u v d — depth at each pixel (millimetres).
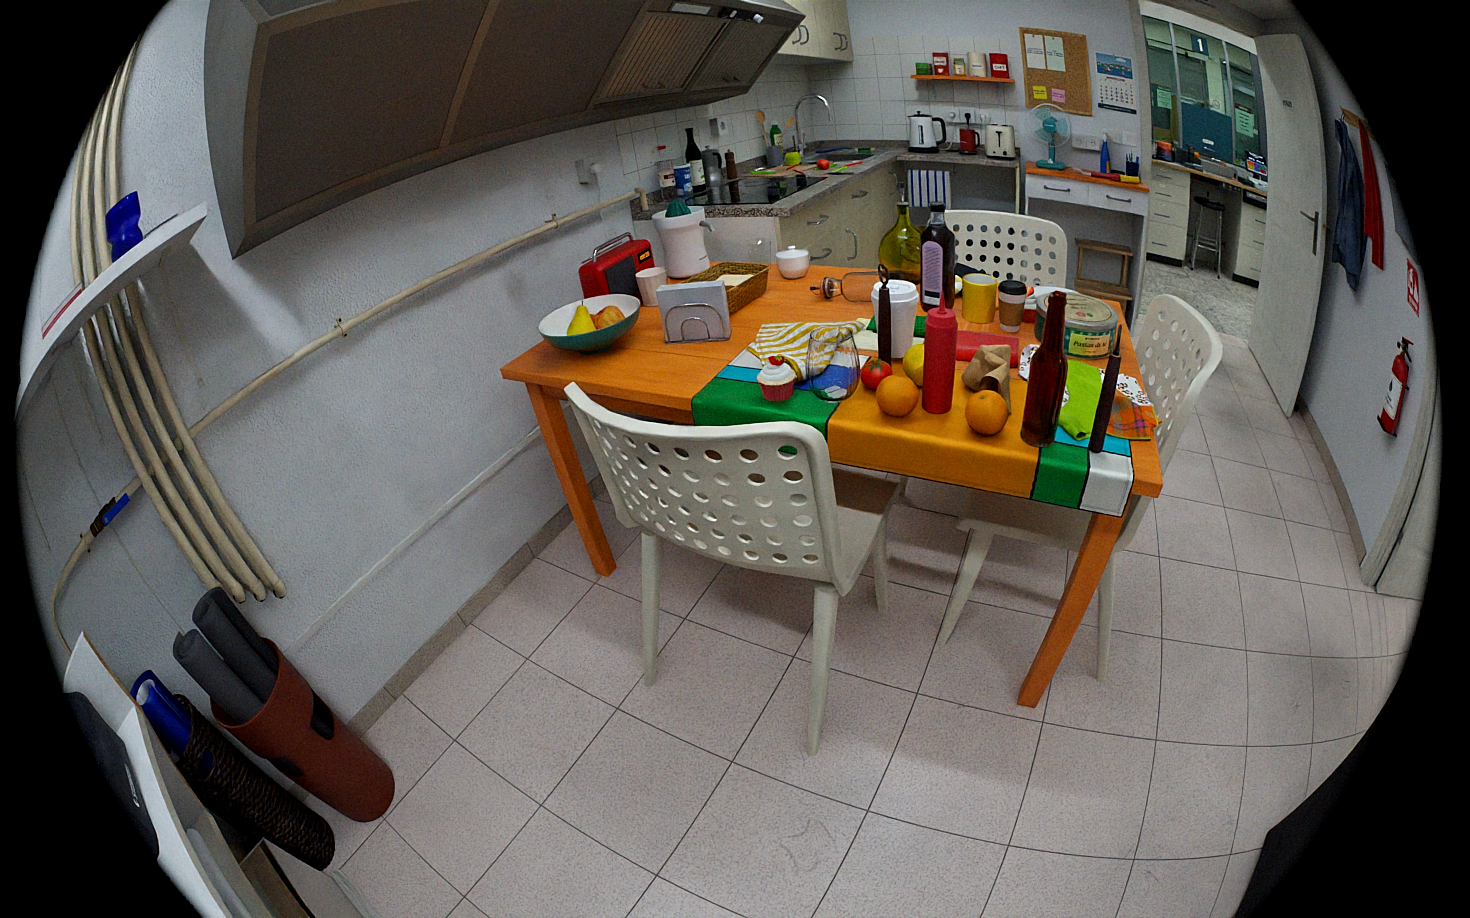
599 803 1090
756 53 1815
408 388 1317
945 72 2500
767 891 879
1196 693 979
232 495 898
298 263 965
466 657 1484
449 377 1429
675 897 882
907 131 2910
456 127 1014
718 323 1244
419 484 1392
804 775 1107
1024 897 732
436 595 1481
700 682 1362
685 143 2124
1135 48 1876
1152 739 934
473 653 1496
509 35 885
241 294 850
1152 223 3457
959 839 898
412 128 900
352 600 1222
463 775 1149
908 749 1115
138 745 318
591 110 1386
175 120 532
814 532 893
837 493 1224
